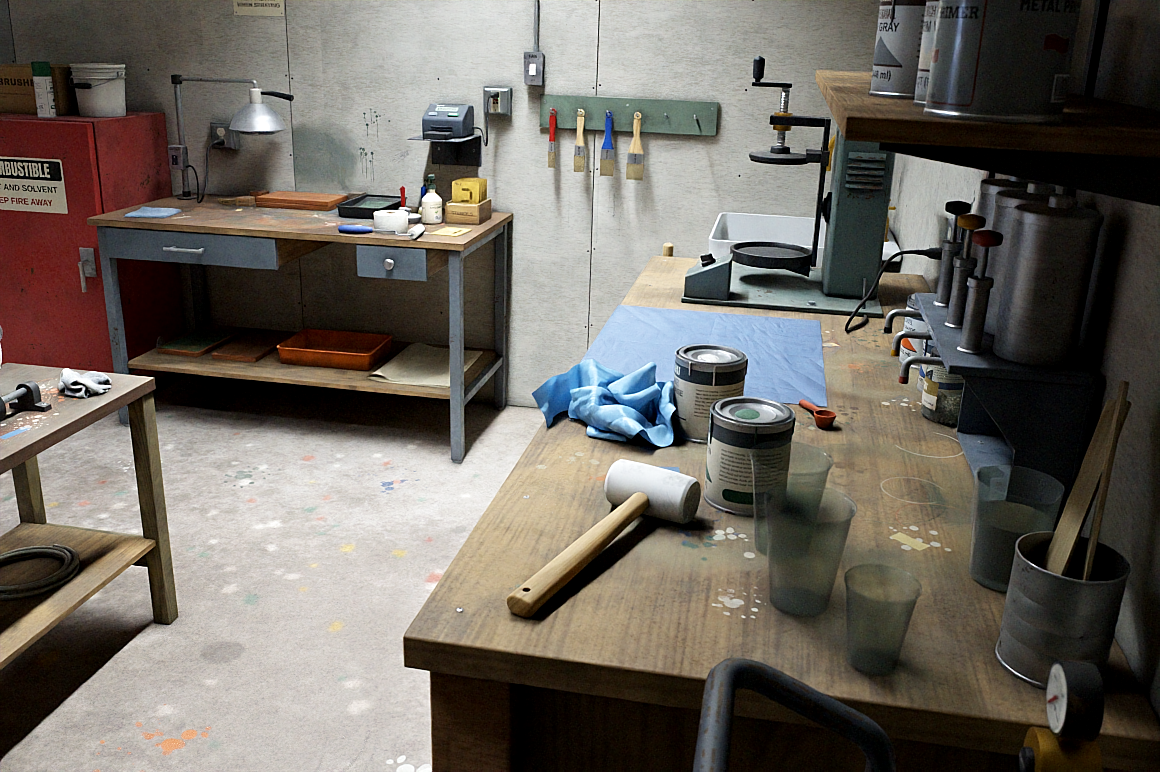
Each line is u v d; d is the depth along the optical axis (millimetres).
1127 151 773
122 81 3903
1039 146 784
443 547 3085
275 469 3583
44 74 3756
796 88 3650
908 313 1488
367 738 2246
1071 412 1195
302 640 2596
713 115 3718
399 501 3373
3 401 2114
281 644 2576
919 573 1178
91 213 3801
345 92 3977
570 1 3708
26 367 2508
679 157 3807
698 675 978
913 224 2998
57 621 2215
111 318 3771
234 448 3747
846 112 844
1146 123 847
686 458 1478
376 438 3880
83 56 4141
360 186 4086
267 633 2620
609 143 3773
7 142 3776
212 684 2410
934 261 2537
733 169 3782
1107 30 1290
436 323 4208
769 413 1320
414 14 3831
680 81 3721
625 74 3750
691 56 3686
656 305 2302
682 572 1165
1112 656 1027
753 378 1828
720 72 3684
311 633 2627
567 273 4032
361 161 4052
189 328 4441
